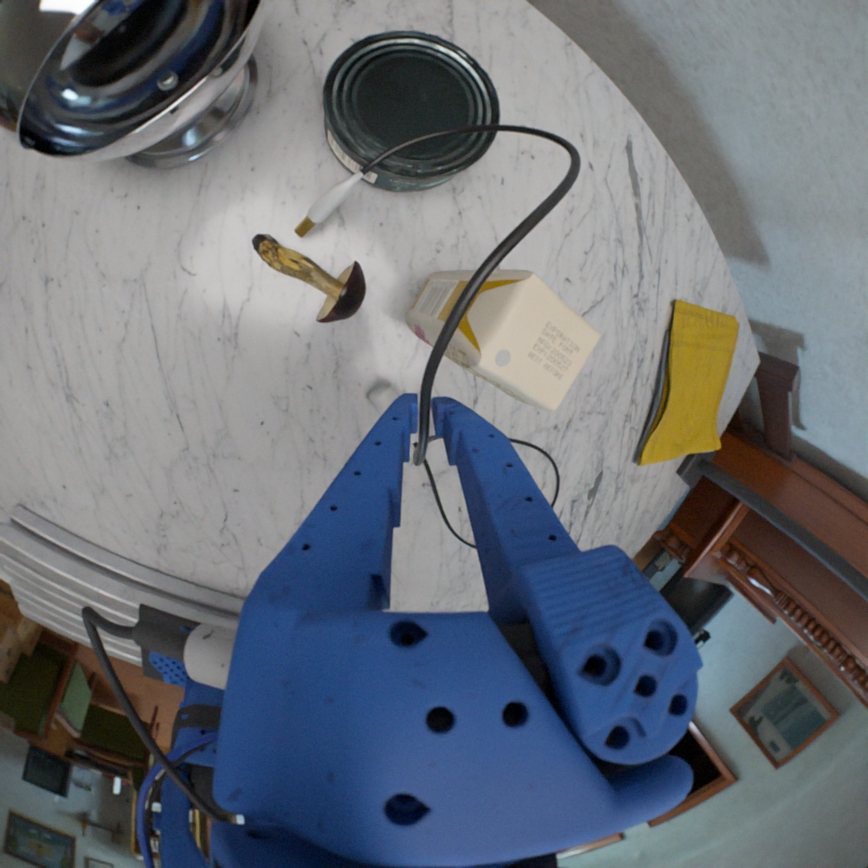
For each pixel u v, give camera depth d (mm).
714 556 796
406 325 185
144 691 1550
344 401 194
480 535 70
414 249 168
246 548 218
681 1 72
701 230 211
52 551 140
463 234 171
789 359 390
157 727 1762
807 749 622
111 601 158
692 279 231
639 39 136
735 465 730
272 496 207
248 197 130
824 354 295
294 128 120
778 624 1349
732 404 337
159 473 175
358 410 199
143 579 187
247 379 171
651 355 251
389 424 82
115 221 108
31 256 91
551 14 155
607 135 158
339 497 64
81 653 1235
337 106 101
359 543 56
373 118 108
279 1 75
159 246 125
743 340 293
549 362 102
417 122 114
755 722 1078
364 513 61
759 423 699
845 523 404
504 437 80
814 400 397
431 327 131
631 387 259
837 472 467
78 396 137
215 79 59
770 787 648
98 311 124
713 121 170
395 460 72
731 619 1691
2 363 103
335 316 145
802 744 673
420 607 303
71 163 80
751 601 878
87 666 1298
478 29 110
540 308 93
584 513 313
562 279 199
